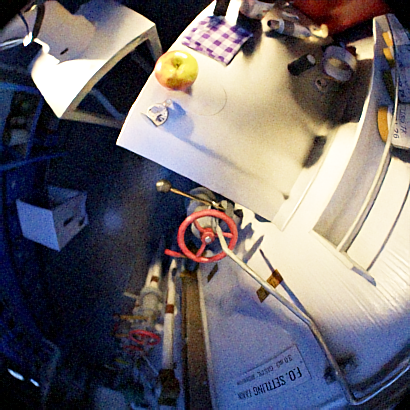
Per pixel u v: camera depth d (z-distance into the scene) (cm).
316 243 25.3
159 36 77.3
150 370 63.8
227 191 35.5
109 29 22.4
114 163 110.2
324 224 16.6
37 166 90.7
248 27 21.8
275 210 38.5
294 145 33.2
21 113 44.7
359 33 16.0
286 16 19.6
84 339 204.5
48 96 26.6
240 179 34.8
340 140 26.6
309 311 19.9
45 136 74.7
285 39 23.0
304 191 32.3
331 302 17.3
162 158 31.6
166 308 57.3
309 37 22.2
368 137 13.2
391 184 14.0
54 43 13.6
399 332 5.4
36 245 116.9
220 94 28.1
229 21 20.5
